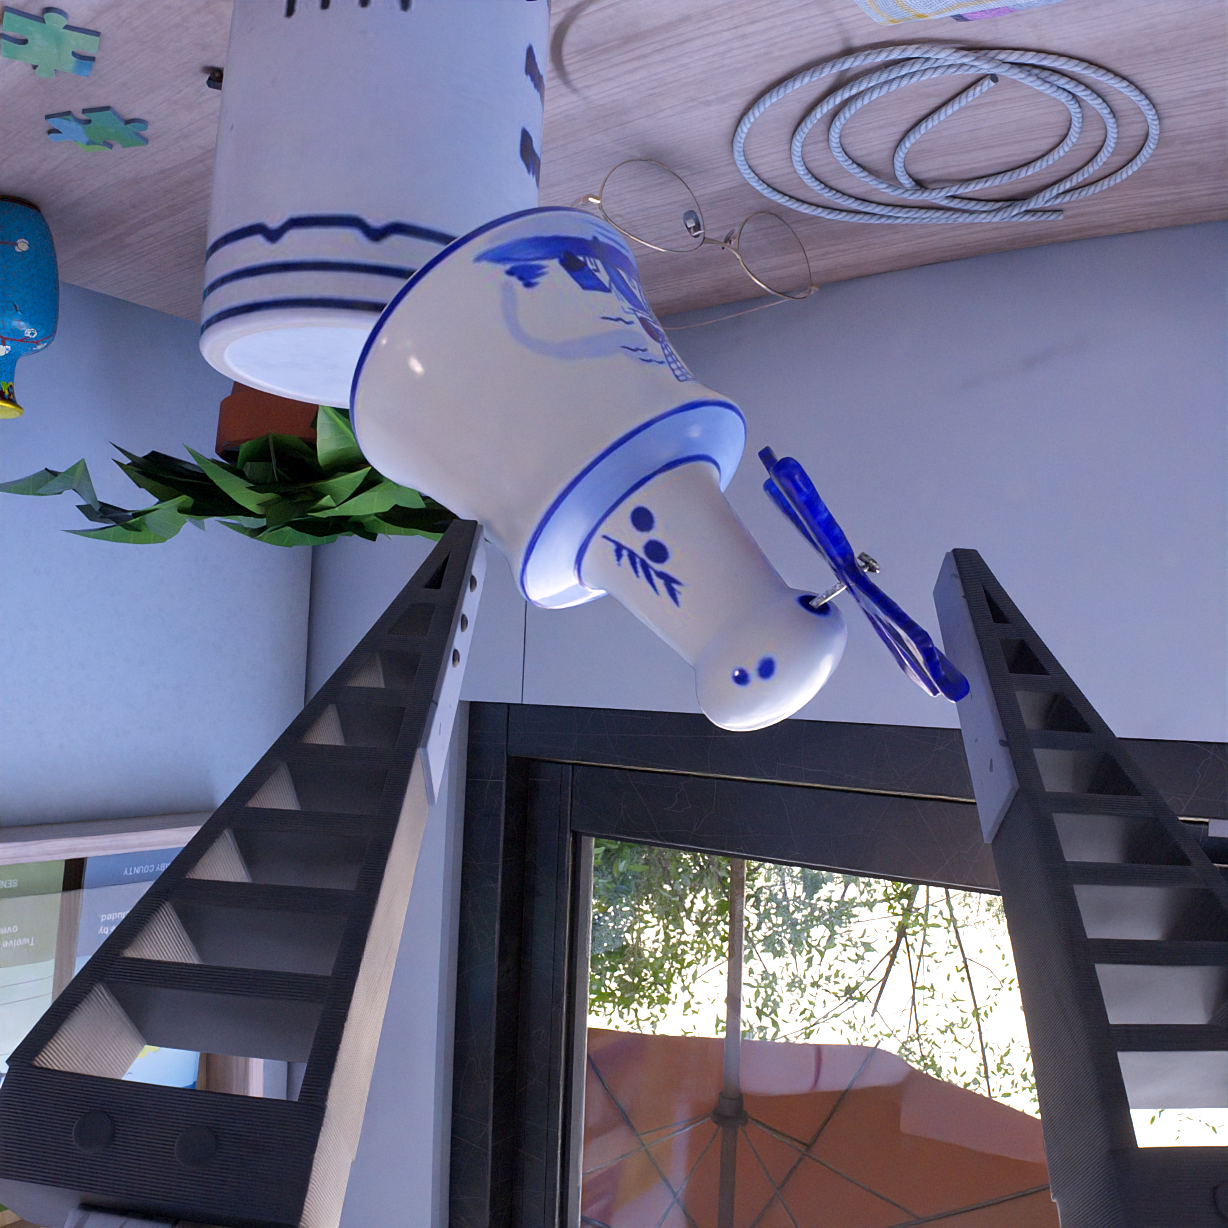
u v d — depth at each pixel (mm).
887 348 531
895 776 531
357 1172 712
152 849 605
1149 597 454
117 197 463
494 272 169
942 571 177
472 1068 679
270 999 114
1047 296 486
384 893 126
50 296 464
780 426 563
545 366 167
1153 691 451
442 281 169
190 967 116
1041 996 126
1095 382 472
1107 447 468
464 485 178
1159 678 450
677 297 574
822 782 554
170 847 614
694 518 168
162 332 670
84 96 372
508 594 666
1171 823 134
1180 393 451
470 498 179
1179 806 456
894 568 522
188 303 607
